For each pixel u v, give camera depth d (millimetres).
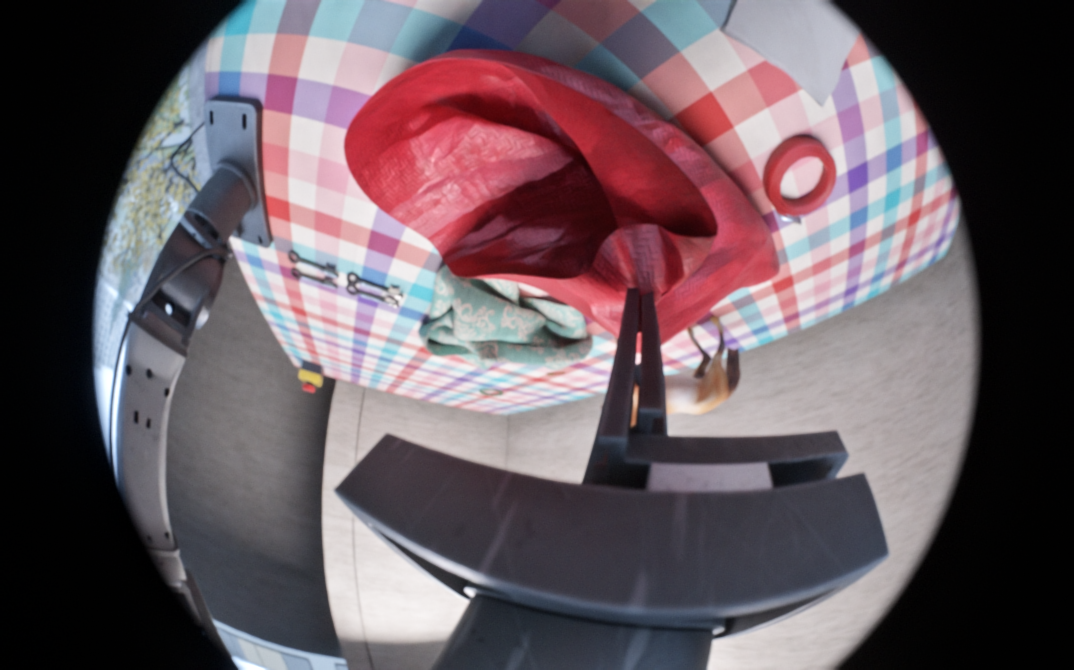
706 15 52
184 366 638
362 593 584
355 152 99
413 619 636
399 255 255
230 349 916
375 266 268
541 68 82
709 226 68
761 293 280
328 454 746
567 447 901
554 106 73
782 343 436
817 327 368
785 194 147
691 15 55
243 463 797
